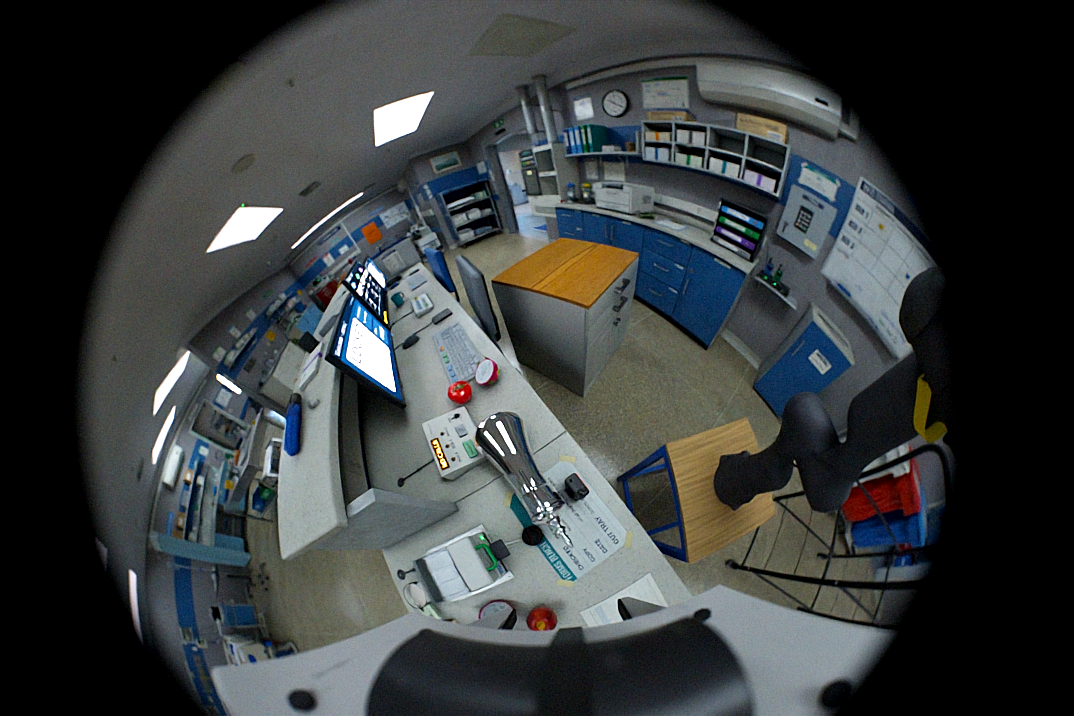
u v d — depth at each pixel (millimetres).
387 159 1573
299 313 3470
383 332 789
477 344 868
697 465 464
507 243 3344
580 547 437
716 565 649
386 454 702
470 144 2032
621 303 1022
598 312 896
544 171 1546
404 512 367
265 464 938
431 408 757
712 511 383
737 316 1142
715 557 680
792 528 461
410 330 1080
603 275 886
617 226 1330
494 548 426
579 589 378
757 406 1009
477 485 580
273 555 1159
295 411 374
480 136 1730
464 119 1164
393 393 589
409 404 795
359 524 304
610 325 1139
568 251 1095
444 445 600
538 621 308
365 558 1131
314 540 221
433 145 1831
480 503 552
